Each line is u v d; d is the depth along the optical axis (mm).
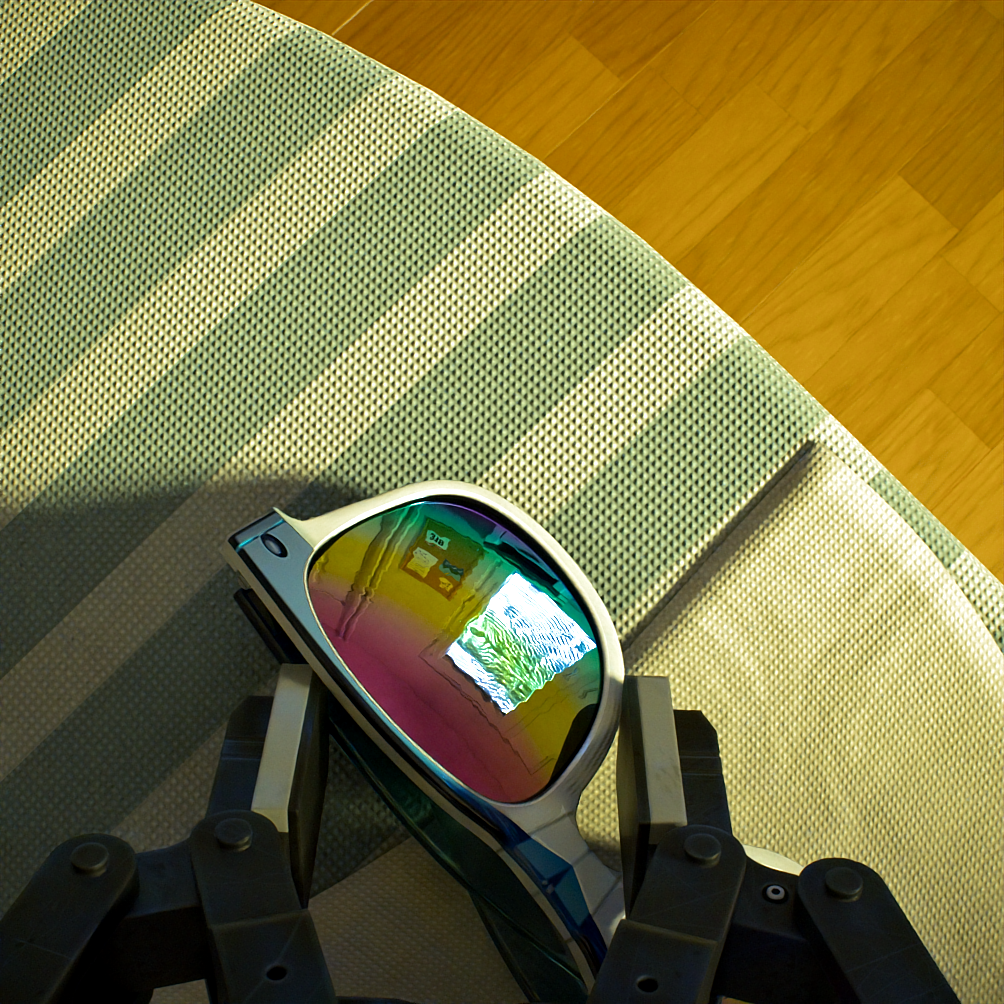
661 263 292
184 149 300
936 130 1227
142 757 281
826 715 273
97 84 304
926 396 1192
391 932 272
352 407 289
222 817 216
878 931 201
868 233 1216
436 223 294
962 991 263
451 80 1261
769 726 273
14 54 306
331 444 288
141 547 287
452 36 1268
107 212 299
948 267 1207
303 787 225
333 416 289
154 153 300
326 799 277
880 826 269
